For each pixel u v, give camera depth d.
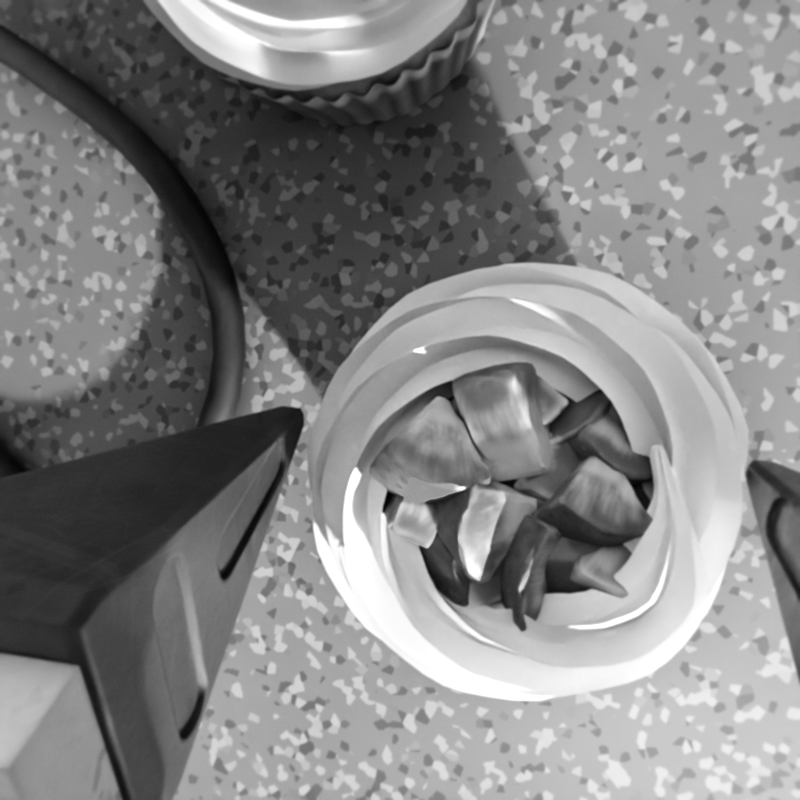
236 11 0.094
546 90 0.125
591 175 0.125
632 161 0.123
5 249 0.148
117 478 0.070
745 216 0.121
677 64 0.121
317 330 0.137
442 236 0.131
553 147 0.126
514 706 0.135
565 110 0.125
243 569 0.083
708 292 0.123
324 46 0.093
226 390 0.134
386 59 0.098
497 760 0.136
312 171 0.134
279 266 0.137
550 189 0.126
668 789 0.131
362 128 0.132
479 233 0.129
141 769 0.060
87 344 0.146
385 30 0.093
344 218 0.134
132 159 0.135
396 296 0.133
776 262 0.120
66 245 0.146
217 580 0.074
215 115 0.137
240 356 0.135
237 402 0.137
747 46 0.119
